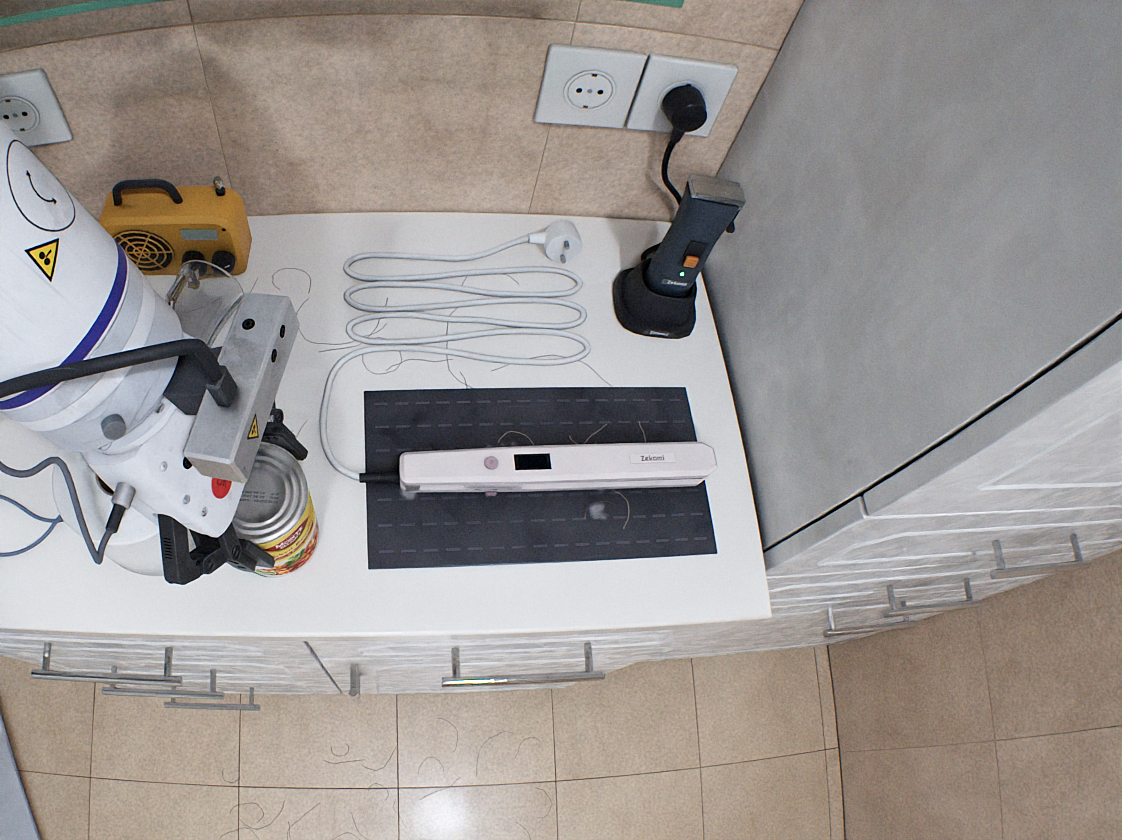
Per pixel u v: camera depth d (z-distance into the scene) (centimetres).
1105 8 18.5
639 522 58.3
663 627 56.5
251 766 127.9
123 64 51.8
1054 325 26.1
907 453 38.9
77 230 27.5
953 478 36.5
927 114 33.1
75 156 61.2
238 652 68.7
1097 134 21.2
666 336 64.4
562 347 64.6
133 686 115.0
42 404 29.9
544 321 65.6
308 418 62.2
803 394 51.5
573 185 66.6
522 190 67.6
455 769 127.5
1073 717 68.0
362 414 62.3
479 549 57.6
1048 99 23.7
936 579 67.9
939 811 93.1
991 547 54.7
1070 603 70.9
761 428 58.6
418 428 61.5
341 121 59.3
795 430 52.9
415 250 68.6
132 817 124.1
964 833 86.1
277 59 52.6
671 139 56.7
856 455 44.7
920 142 34.3
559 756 127.9
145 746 129.0
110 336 29.8
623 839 121.8
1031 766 74.5
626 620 55.7
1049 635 74.4
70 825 123.2
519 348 64.6
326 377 63.6
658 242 69.3
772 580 62.0
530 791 125.7
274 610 56.3
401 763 128.0
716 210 51.0
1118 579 62.6
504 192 68.0
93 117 56.9
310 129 60.1
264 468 49.9
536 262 68.1
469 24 49.5
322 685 105.4
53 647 68.8
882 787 109.9
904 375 38.9
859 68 38.8
